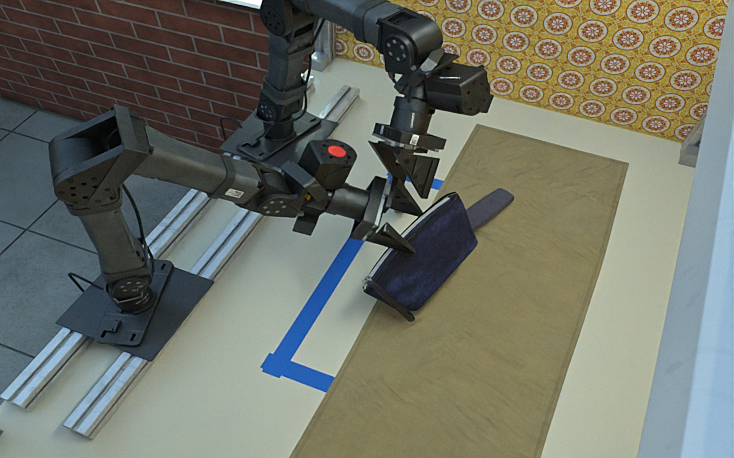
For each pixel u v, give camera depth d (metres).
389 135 0.864
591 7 1.168
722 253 0.083
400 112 0.855
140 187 2.348
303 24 0.946
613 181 1.272
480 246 1.158
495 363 1.003
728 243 0.083
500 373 0.992
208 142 2.373
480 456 0.906
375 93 1.448
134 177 2.382
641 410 0.956
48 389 0.958
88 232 0.793
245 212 1.155
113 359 1.000
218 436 0.921
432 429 0.931
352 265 1.127
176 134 2.409
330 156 0.835
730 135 0.099
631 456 0.910
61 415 0.939
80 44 2.139
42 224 2.225
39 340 1.925
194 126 2.314
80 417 0.900
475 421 0.940
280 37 0.971
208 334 1.031
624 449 0.916
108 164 0.672
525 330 1.043
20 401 0.912
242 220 1.151
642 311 1.072
